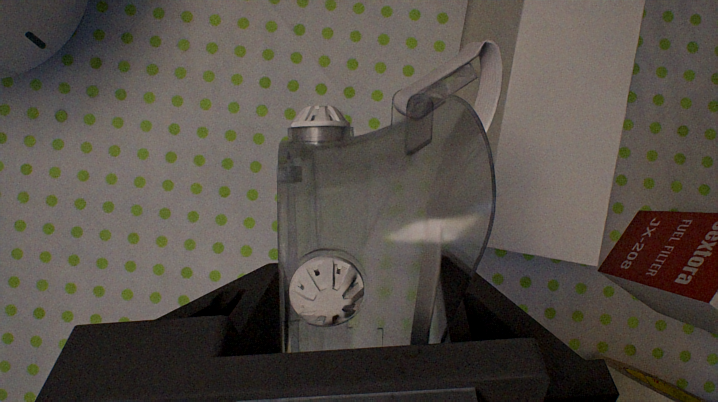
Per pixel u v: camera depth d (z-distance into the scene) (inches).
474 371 2.98
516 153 10.59
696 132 18.56
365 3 18.41
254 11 18.37
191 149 18.36
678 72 18.54
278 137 18.40
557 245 10.60
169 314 4.20
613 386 3.80
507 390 3.03
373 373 3.04
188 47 18.35
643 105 18.53
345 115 18.42
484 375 2.95
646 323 18.57
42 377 18.33
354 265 4.36
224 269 18.39
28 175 18.30
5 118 18.29
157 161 18.35
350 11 18.41
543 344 4.15
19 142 18.29
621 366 17.11
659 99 18.54
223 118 18.37
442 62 18.45
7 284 18.31
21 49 16.67
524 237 10.59
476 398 2.95
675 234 15.62
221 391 3.05
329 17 18.40
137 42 18.33
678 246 15.12
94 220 18.33
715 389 18.60
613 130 10.61
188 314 4.16
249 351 3.91
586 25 10.59
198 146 18.36
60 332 18.34
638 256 16.68
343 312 4.21
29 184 18.30
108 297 18.35
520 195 10.59
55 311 18.33
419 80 4.99
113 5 18.31
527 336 4.23
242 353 3.73
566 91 10.59
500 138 10.58
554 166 10.59
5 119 18.29
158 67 18.34
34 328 18.32
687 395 16.89
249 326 3.96
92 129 18.32
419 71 18.44
